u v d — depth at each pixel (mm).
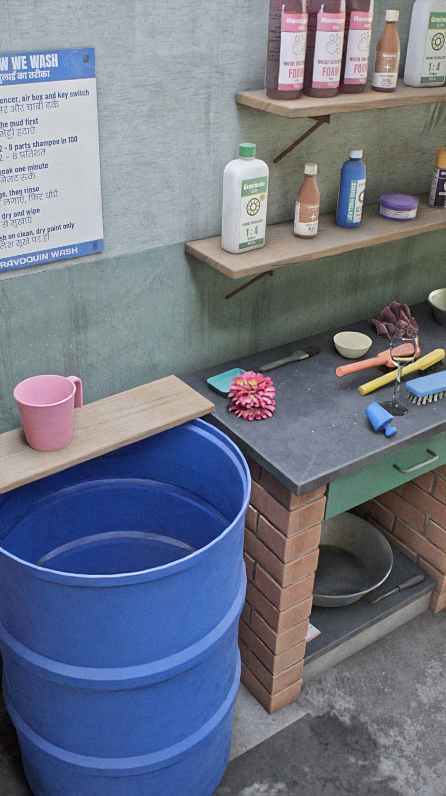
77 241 1638
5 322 1630
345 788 1902
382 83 1747
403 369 1966
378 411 1763
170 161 1687
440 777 1933
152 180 1682
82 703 1500
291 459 1684
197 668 1544
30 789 1874
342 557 2437
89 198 1609
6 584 1416
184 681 1534
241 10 1620
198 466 1786
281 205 1927
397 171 2113
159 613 1396
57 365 1755
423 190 2210
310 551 1835
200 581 1421
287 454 1700
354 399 1908
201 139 1707
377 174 2074
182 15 1549
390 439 1762
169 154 1678
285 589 1840
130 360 1871
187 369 1991
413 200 2001
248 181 1671
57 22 1413
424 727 2059
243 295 1989
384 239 1897
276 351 2113
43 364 1732
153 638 1424
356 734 2036
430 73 1826
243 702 2115
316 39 1606
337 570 2386
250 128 1769
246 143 1675
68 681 1453
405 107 2022
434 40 1786
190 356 1977
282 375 2000
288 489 1685
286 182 1903
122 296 1774
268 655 1984
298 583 1861
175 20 1545
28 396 1605
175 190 1728
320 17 1582
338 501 1796
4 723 2032
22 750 1779
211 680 1611
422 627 2365
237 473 1633
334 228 1921
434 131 2127
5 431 1753
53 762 1626
